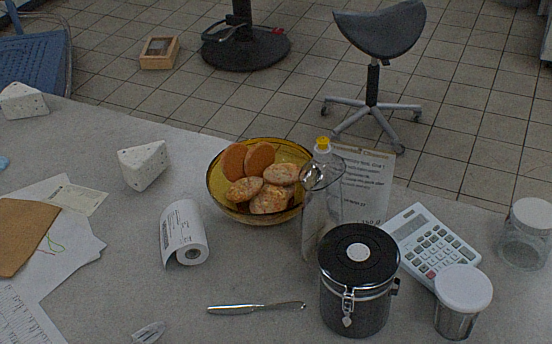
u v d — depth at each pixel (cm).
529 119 265.8
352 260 86.1
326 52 320.6
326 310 91.9
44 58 293.4
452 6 356.7
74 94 299.1
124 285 103.3
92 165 129.4
